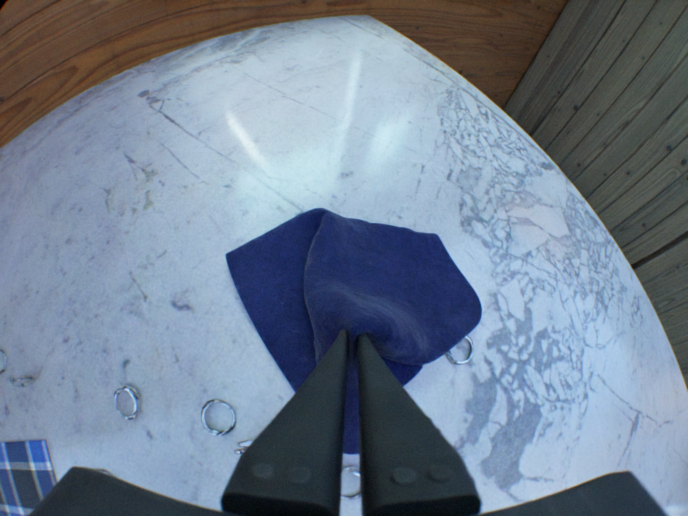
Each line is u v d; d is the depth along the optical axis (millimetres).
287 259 201
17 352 132
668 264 867
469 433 175
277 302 189
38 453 106
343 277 194
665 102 606
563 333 219
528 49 960
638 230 974
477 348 202
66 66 264
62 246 177
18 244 166
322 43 353
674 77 513
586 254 266
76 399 136
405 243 222
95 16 235
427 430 59
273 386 171
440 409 180
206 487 136
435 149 283
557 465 169
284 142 254
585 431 183
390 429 61
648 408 199
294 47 338
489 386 191
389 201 244
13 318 141
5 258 157
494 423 180
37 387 128
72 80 292
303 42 348
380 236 222
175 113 255
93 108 247
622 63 687
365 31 395
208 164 232
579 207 297
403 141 279
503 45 871
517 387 194
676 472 163
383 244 219
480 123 323
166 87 273
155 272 187
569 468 168
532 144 330
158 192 214
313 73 312
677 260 815
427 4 577
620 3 522
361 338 136
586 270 256
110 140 230
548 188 296
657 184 803
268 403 167
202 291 188
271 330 182
